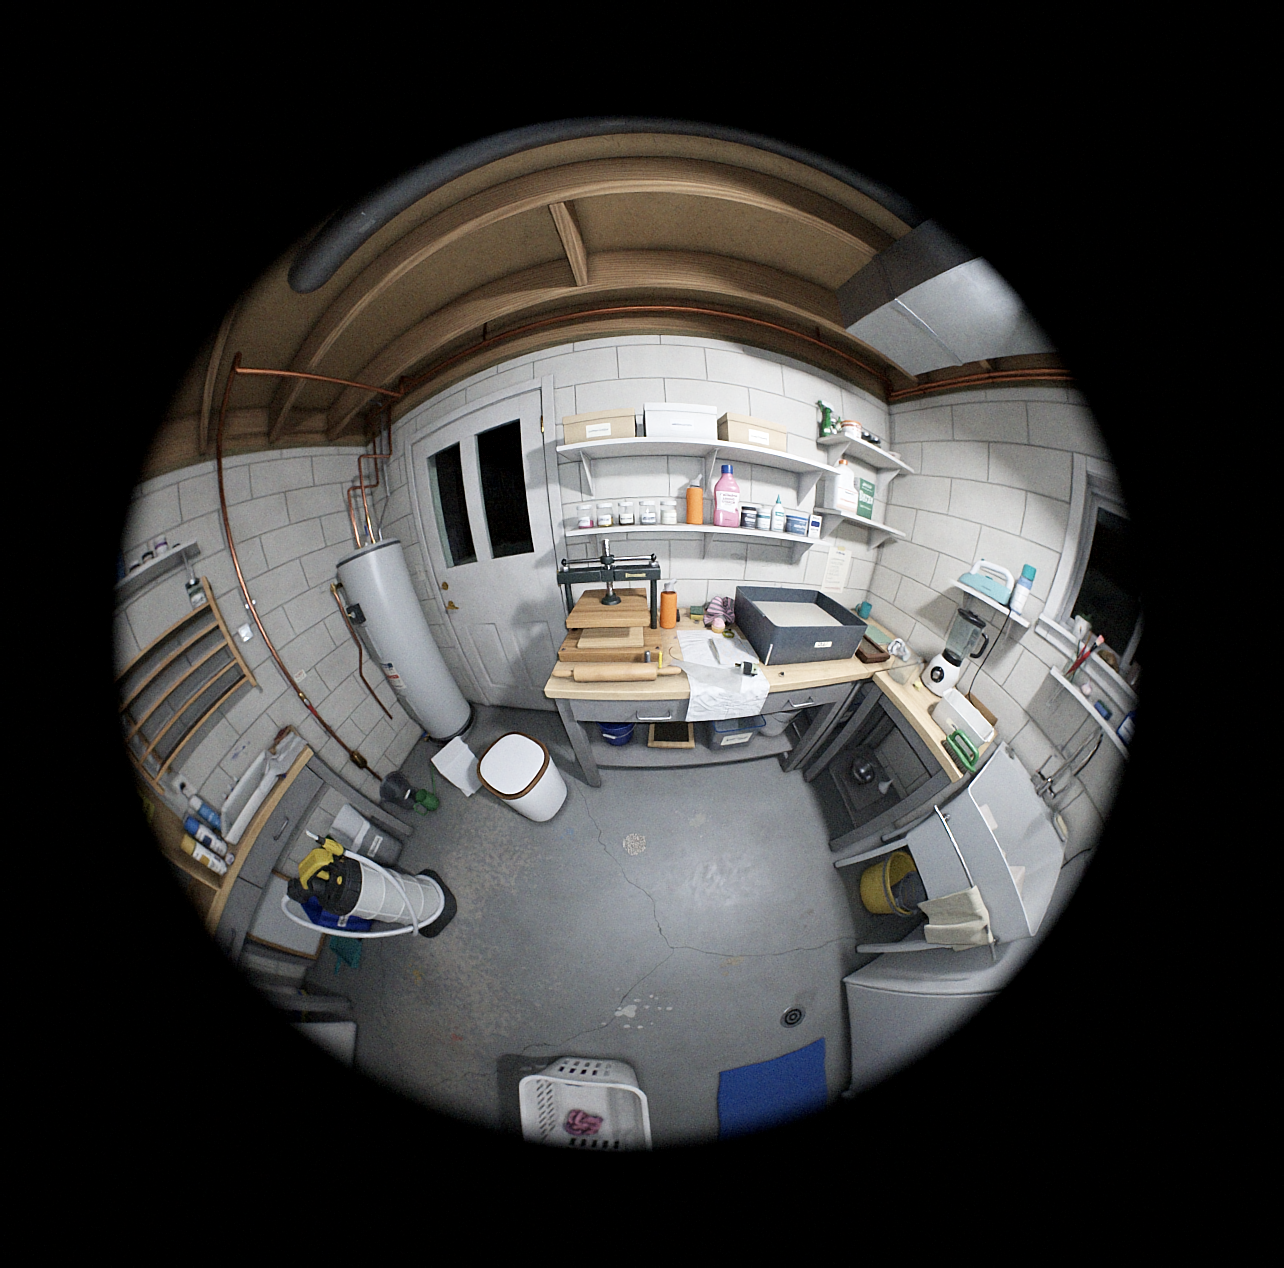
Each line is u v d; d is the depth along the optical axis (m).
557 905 0.573
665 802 1.069
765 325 0.350
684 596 1.178
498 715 1.654
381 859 0.426
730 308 0.340
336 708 0.667
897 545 0.730
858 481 0.632
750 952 0.299
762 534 0.786
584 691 0.706
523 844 0.833
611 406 0.715
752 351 0.477
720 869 0.698
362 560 0.669
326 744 0.537
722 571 1.094
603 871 0.744
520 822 0.943
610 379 0.639
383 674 1.088
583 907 0.576
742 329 0.409
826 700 0.723
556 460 0.844
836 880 0.442
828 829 0.696
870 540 0.865
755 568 1.069
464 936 0.318
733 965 0.265
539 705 1.682
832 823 0.715
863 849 0.503
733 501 0.790
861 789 0.679
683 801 1.063
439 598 1.226
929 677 0.447
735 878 0.640
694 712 0.720
